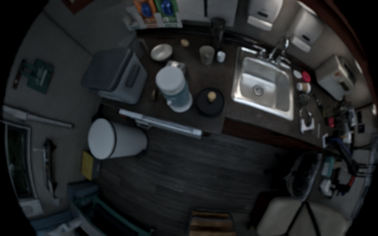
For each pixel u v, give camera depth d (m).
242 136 1.128
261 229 0.824
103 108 1.656
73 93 1.014
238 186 1.342
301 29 0.256
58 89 0.753
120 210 1.401
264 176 1.325
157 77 0.371
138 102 0.617
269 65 0.586
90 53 1.046
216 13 0.395
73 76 0.927
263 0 0.233
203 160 1.429
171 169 1.443
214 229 1.047
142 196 1.416
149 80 0.631
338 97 0.406
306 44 0.312
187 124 0.579
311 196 0.571
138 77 0.543
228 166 1.392
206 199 1.352
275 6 0.231
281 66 0.580
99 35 0.722
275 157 1.345
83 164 1.315
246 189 1.325
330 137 0.417
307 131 0.512
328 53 0.281
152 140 1.512
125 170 1.486
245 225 1.229
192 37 0.656
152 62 0.649
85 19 0.450
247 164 1.373
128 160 1.502
